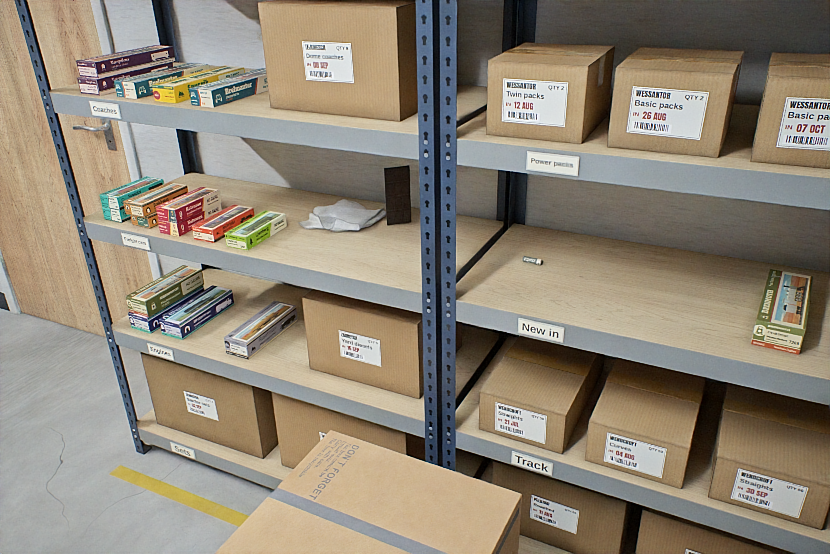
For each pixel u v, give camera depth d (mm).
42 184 2958
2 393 2876
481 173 2015
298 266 1793
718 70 1233
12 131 2897
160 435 2423
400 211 2010
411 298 1667
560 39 1760
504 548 1537
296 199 2233
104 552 2130
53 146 2822
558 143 1387
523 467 1734
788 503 1480
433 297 1634
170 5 2261
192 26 2257
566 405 1675
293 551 1462
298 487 1626
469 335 2194
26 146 2898
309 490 1617
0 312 3487
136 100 1825
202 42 2266
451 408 1756
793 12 1522
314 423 2113
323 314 1930
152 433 2436
